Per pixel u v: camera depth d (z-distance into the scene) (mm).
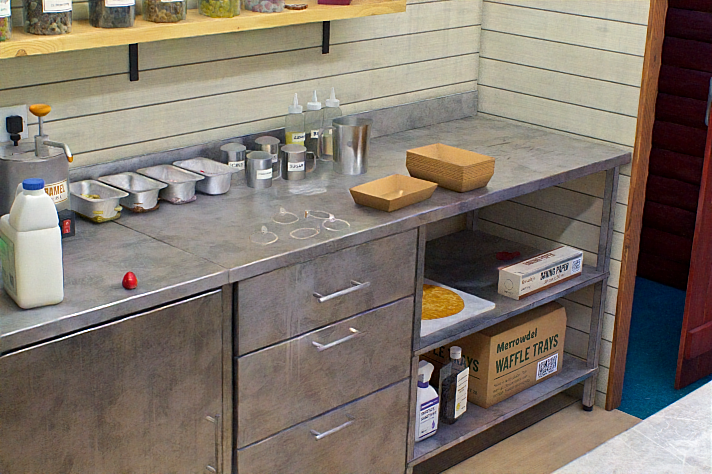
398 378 3208
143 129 3170
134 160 3155
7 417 2327
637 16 3648
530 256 3989
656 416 1032
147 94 3151
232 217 2987
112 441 2533
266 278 2755
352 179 3347
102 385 2476
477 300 3564
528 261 3703
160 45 3142
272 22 3070
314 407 2990
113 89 3071
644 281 5230
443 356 3744
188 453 2703
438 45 3943
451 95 4032
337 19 3234
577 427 3913
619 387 4036
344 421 3089
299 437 2978
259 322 2774
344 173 3386
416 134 3870
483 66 4106
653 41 3637
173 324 2574
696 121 4926
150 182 3042
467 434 3517
